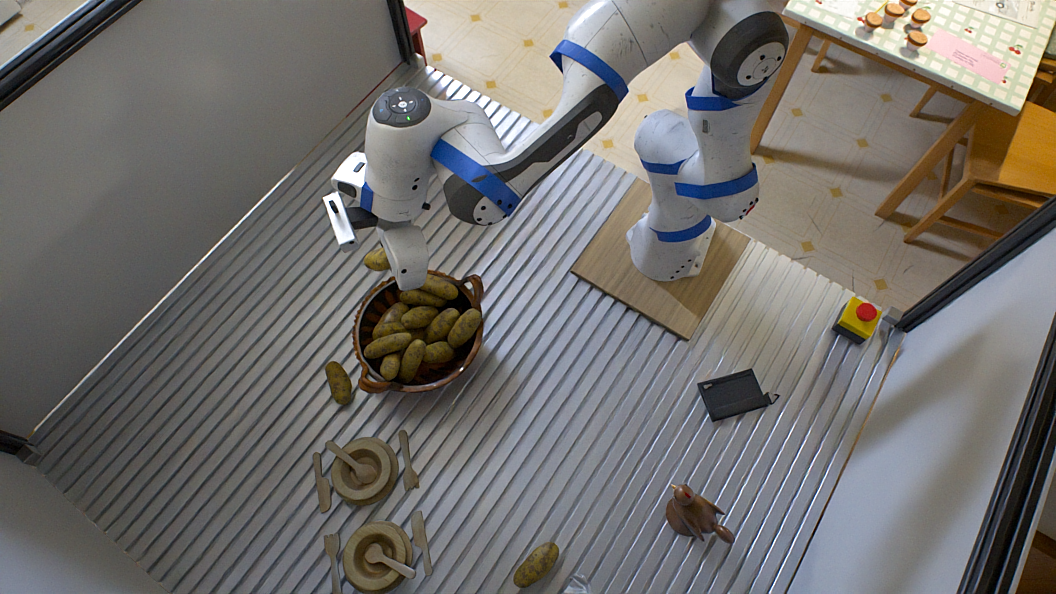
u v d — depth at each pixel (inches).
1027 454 26.22
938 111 109.78
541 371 53.13
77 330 49.94
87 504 48.68
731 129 39.43
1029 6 79.45
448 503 48.68
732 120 38.84
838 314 55.04
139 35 41.84
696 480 49.30
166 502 48.79
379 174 32.43
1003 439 30.57
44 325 47.09
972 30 77.72
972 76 74.50
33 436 50.94
